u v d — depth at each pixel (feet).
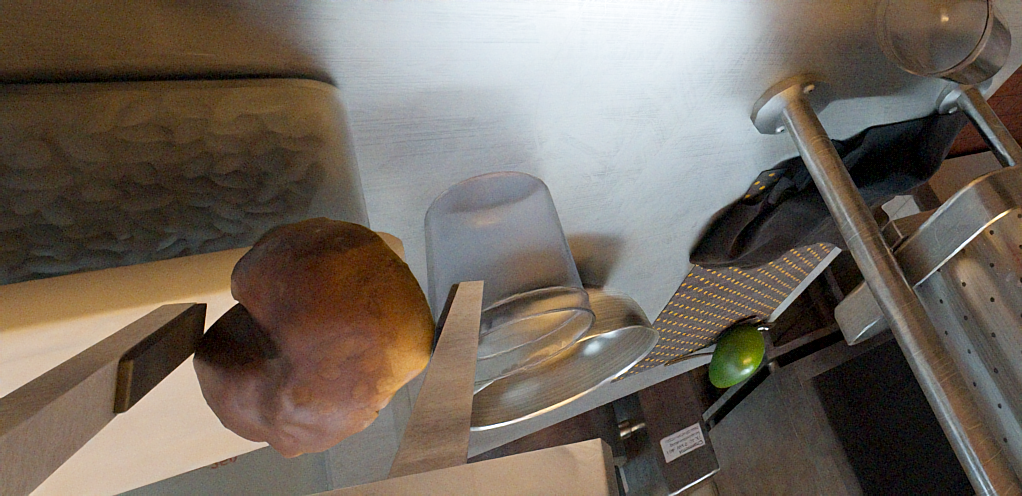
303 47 0.833
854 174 2.045
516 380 1.797
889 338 8.249
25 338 0.547
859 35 1.519
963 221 1.257
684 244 1.966
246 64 0.812
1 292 0.548
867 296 1.463
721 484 8.020
